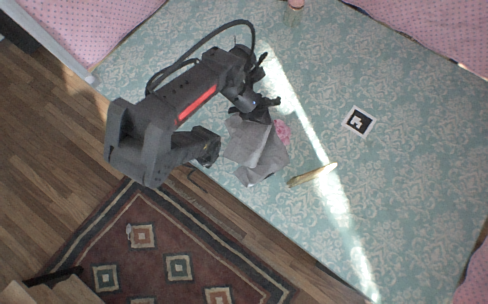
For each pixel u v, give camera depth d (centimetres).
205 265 138.7
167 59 81.6
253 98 58.0
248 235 144.0
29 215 146.9
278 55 82.2
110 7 74.0
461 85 79.0
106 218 146.0
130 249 141.0
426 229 66.1
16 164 156.1
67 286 126.7
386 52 82.7
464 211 67.5
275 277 137.0
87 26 71.0
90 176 154.0
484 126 74.9
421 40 82.9
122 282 136.0
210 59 44.1
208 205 149.0
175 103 34.6
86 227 144.5
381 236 65.5
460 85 79.0
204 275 137.2
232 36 84.4
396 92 78.2
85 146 159.7
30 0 56.4
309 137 73.7
